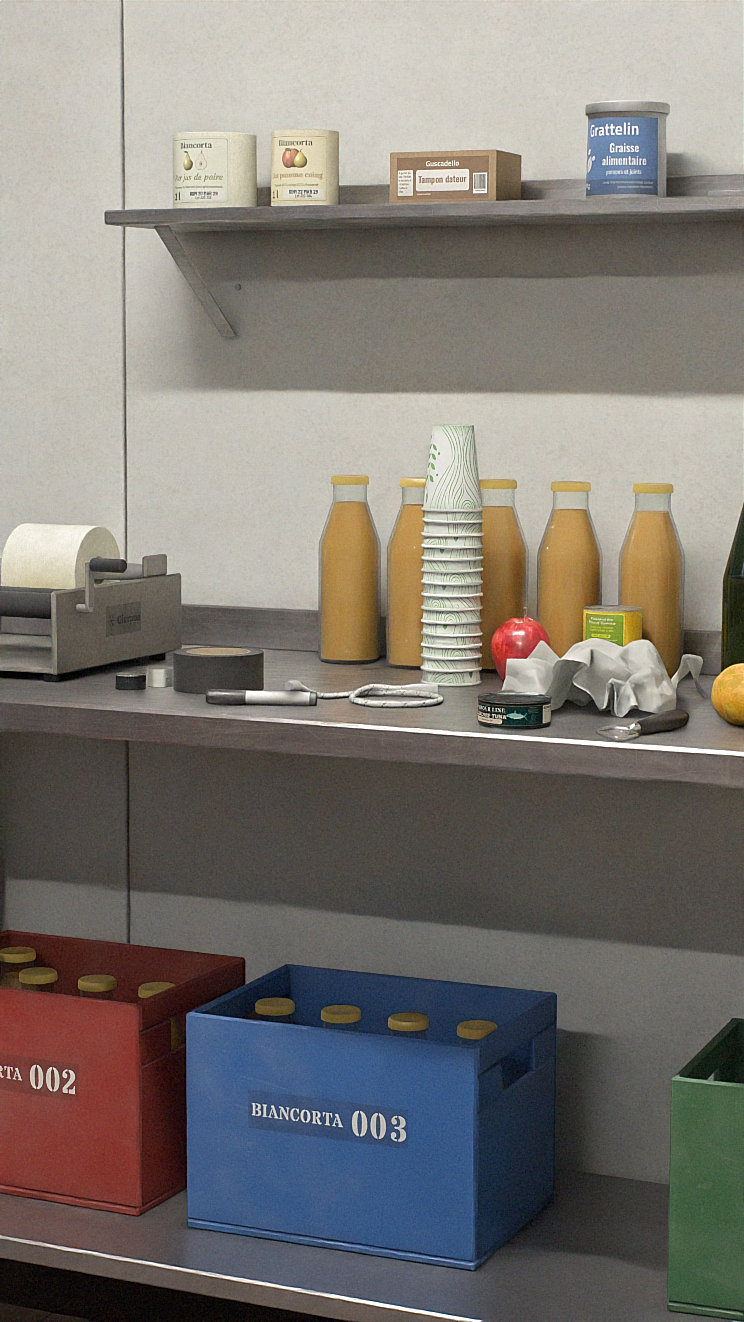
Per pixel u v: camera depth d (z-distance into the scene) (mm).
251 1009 3447
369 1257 3221
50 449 3864
